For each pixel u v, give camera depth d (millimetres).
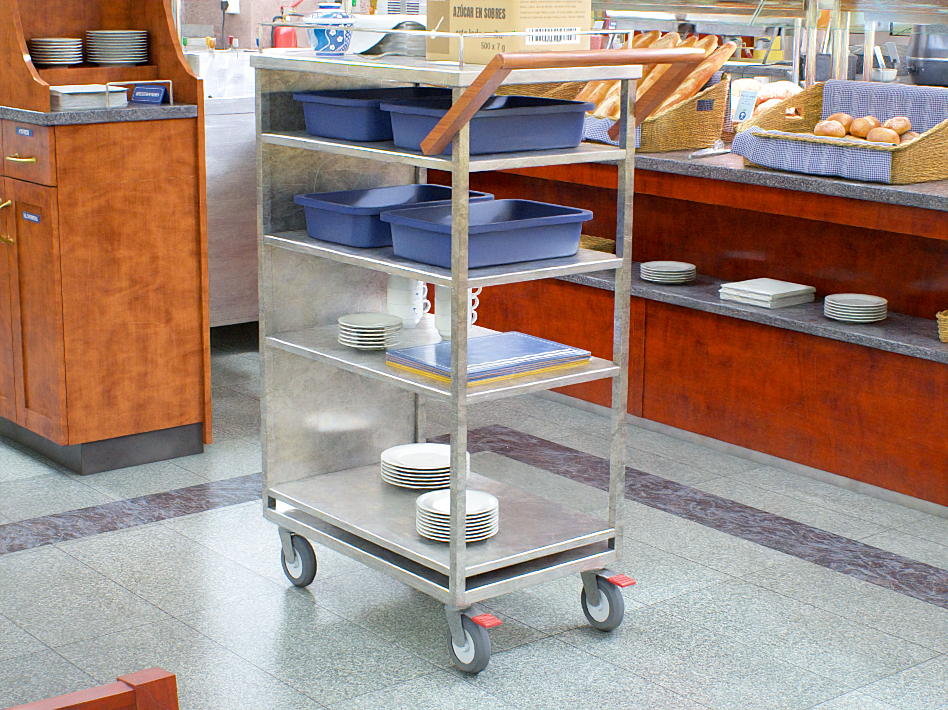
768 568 4201
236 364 6283
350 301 4092
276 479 4048
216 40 8605
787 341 4944
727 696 3459
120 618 3839
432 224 3446
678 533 4456
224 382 6012
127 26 5137
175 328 4997
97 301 4821
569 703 3421
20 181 4819
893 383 4666
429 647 3696
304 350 3818
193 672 3551
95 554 4252
